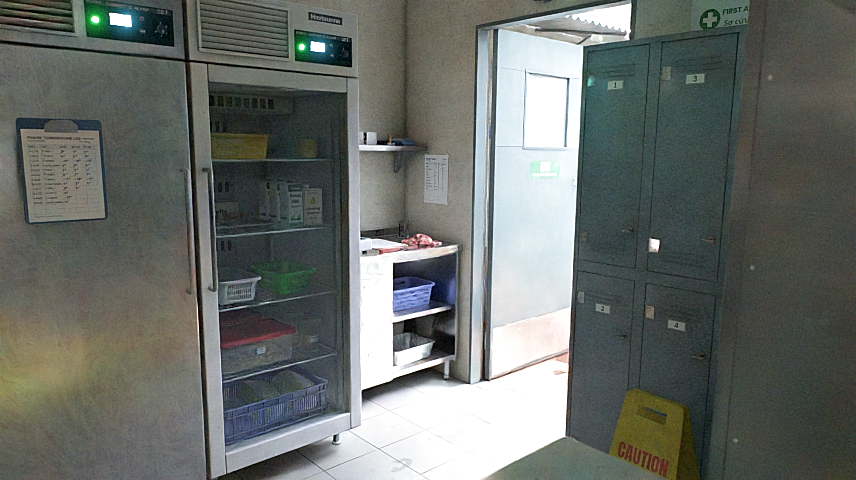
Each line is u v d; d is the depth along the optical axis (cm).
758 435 93.6
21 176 181.7
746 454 95.3
